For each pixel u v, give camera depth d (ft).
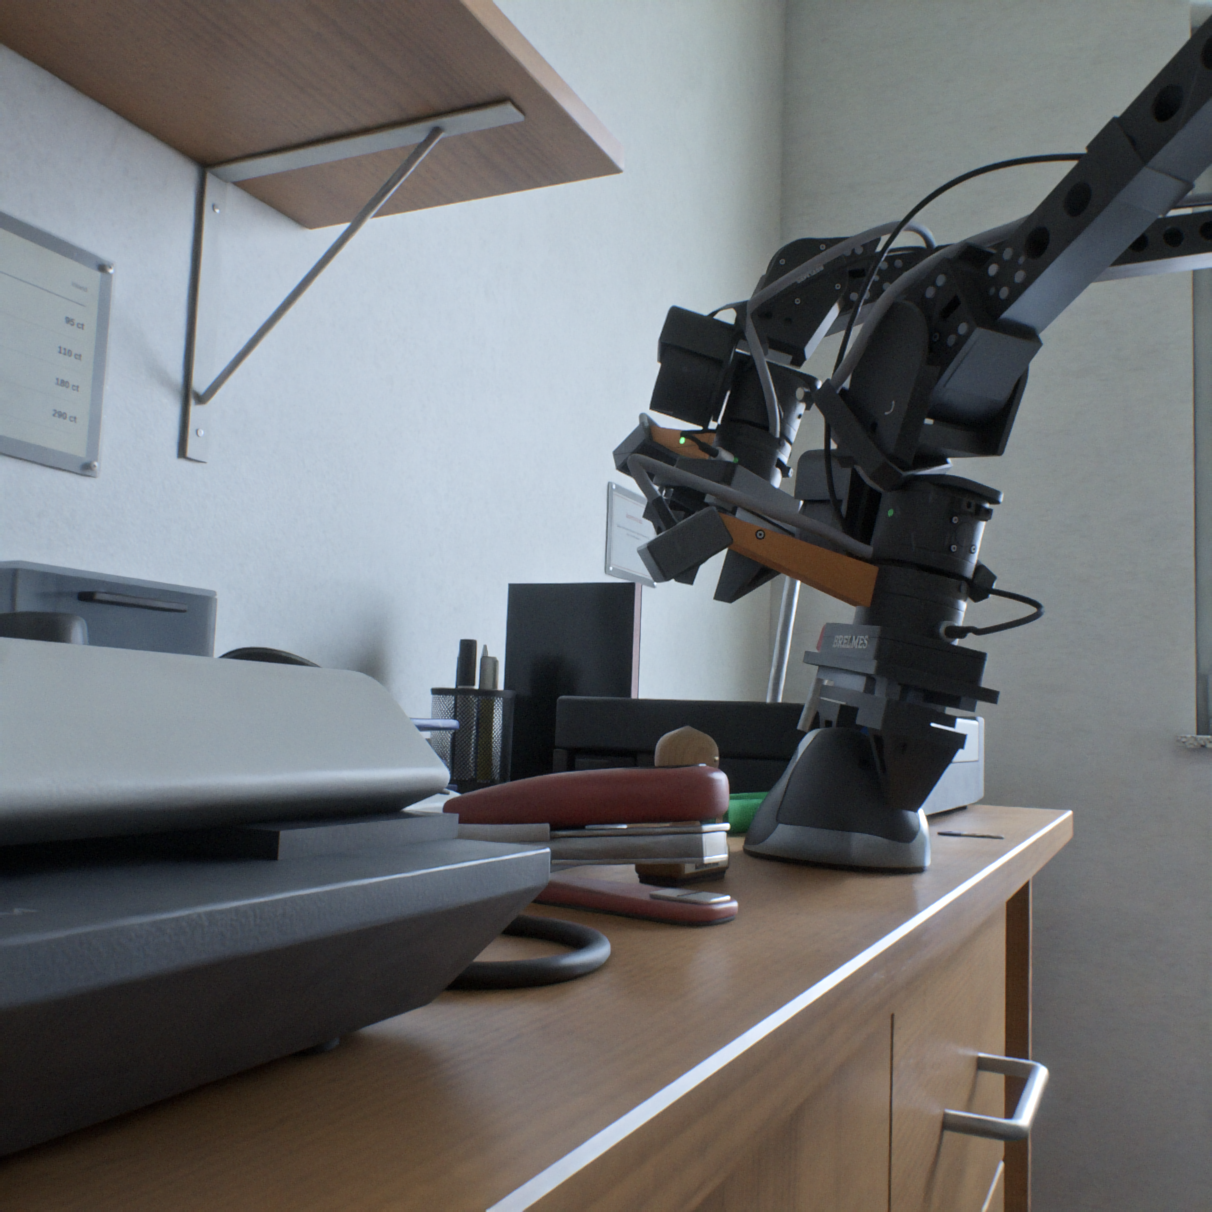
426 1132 0.652
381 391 3.843
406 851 0.782
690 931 1.332
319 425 3.559
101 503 2.826
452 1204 0.557
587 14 5.243
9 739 0.569
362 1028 0.864
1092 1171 6.523
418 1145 0.632
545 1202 0.590
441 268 4.168
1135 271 2.922
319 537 3.556
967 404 2.074
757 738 3.055
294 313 3.459
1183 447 6.691
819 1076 1.060
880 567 2.088
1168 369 6.765
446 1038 0.846
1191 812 6.490
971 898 1.903
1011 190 7.248
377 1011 0.792
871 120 7.680
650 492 2.096
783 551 2.068
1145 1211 6.394
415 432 4.017
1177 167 1.741
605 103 5.409
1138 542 6.742
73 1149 0.607
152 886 0.585
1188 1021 6.396
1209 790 6.464
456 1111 0.689
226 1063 0.663
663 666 6.003
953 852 2.381
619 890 1.473
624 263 5.592
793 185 7.868
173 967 0.519
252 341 3.029
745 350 3.021
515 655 3.993
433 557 4.112
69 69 2.676
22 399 2.618
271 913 0.577
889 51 7.674
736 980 1.081
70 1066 0.522
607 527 5.391
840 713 2.255
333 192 3.253
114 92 2.769
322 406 3.572
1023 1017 3.978
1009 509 7.065
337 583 3.633
